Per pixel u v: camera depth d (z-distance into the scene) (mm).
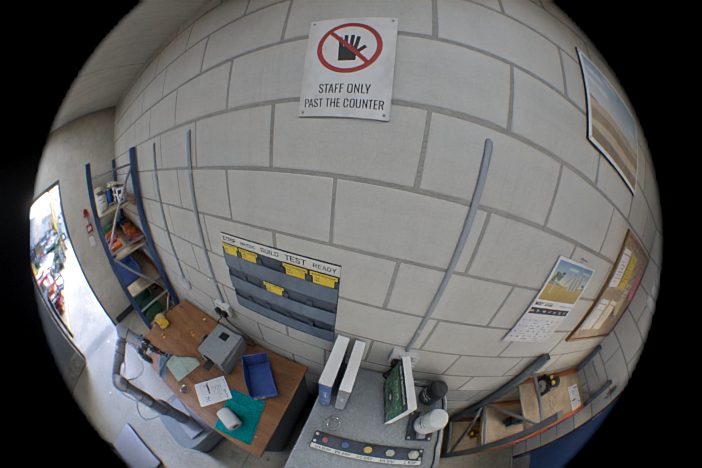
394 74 323
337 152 447
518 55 179
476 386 733
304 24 288
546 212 333
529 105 240
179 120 520
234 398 702
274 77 385
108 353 733
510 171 336
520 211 364
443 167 391
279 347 1005
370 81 341
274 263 664
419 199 442
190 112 492
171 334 909
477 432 763
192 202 668
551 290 392
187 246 860
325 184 493
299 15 271
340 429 537
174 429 497
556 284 378
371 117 382
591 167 204
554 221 330
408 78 319
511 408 686
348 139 426
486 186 374
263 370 909
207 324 1094
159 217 873
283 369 947
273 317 821
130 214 1154
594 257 284
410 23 238
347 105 382
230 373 835
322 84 369
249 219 621
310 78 367
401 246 508
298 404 1017
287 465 351
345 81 354
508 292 465
